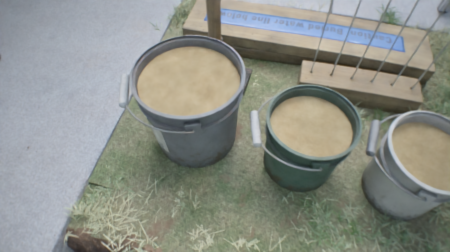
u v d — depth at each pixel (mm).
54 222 682
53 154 782
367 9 1097
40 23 1098
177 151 703
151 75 667
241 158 781
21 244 654
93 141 802
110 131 819
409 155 602
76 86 913
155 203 719
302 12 988
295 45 902
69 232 668
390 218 684
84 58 981
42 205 705
